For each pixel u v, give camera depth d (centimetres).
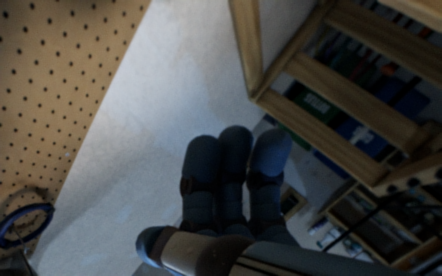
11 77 28.0
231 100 72.1
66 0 25.5
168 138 65.8
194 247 6.1
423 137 56.4
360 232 192.4
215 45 49.2
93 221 73.6
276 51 66.7
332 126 190.9
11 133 33.6
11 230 48.6
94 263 100.3
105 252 99.3
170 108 56.3
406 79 132.5
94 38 30.8
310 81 66.7
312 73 66.0
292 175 215.3
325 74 64.5
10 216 38.8
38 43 27.1
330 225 207.2
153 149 65.2
